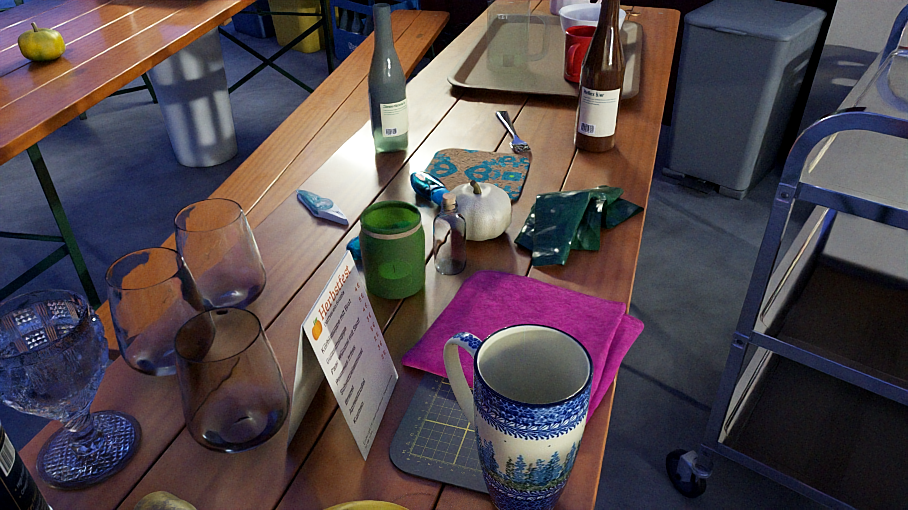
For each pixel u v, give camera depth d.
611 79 1.014
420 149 1.101
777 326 1.192
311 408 0.640
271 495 0.561
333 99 2.082
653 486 1.469
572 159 1.073
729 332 1.882
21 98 1.301
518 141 1.115
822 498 1.245
